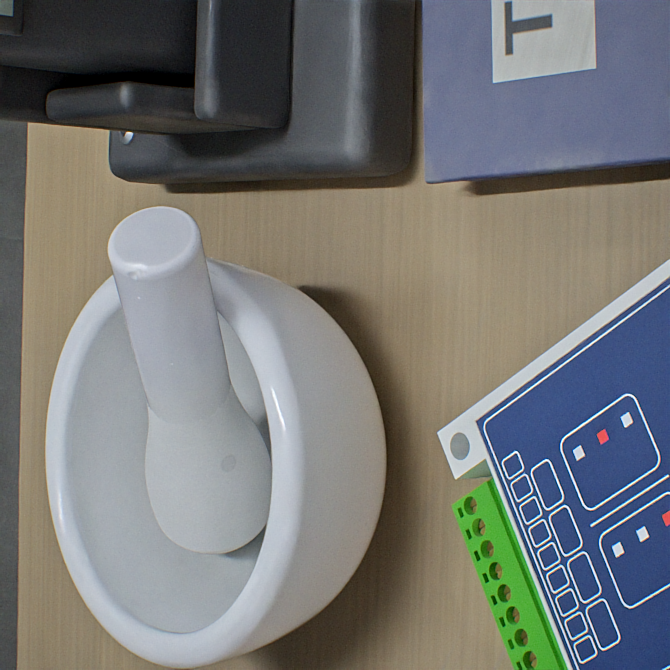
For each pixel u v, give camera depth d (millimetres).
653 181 405
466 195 445
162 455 449
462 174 425
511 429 382
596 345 367
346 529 432
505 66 415
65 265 563
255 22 447
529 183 431
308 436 418
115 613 461
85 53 427
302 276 486
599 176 416
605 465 365
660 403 355
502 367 436
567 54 402
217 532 459
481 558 396
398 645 460
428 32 433
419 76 456
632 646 359
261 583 421
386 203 464
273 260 494
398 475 461
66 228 563
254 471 457
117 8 430
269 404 419
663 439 354
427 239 454
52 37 418
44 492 570
